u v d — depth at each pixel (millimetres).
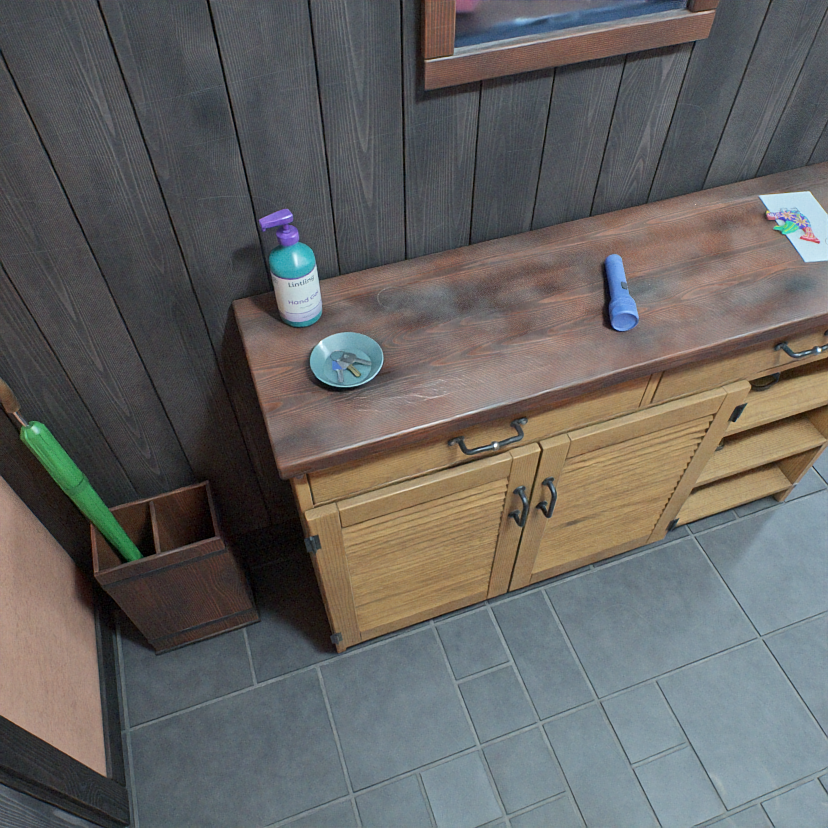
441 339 1171
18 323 1131
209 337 1307
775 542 1912
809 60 1265
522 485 1339
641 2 1055
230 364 1354
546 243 1319
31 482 1416
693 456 1503
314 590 1837
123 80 922
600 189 1333
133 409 1359
